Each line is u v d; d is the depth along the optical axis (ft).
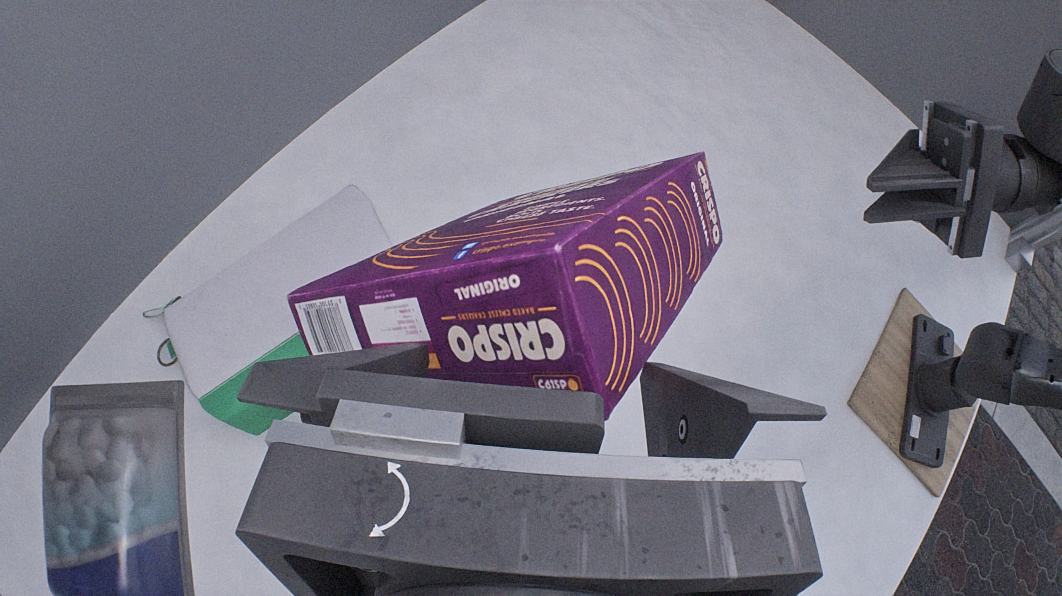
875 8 1.929
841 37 2.194
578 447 0.304
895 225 1.983
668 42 2.172
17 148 0.914
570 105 2.004
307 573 0.292
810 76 2.209
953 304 1.891
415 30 1.961
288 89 1.651
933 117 0.975
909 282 1.900
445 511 0.257
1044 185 0.837
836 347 1.778
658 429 0.532
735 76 2.145
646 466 0.284
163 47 1.119
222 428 1.530
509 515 0.258
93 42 0.928
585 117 1.991
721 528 0.252
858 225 1.958
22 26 0.738
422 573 0.245
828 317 1.813
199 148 1.495
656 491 0.270
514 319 0.556
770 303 1.809
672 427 0.482
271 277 1.577
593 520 0.257
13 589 1.235
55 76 0.894
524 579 0.239
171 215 1.582
